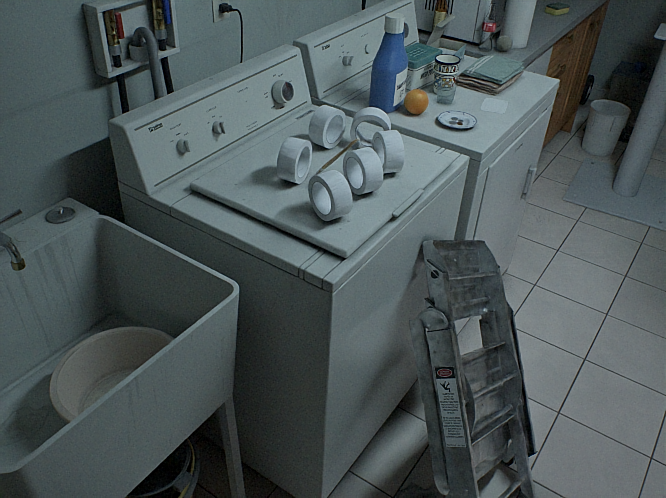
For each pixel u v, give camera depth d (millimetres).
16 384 1513
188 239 1536
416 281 1781
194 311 1511
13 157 1464
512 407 1936
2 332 1443
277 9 2058
